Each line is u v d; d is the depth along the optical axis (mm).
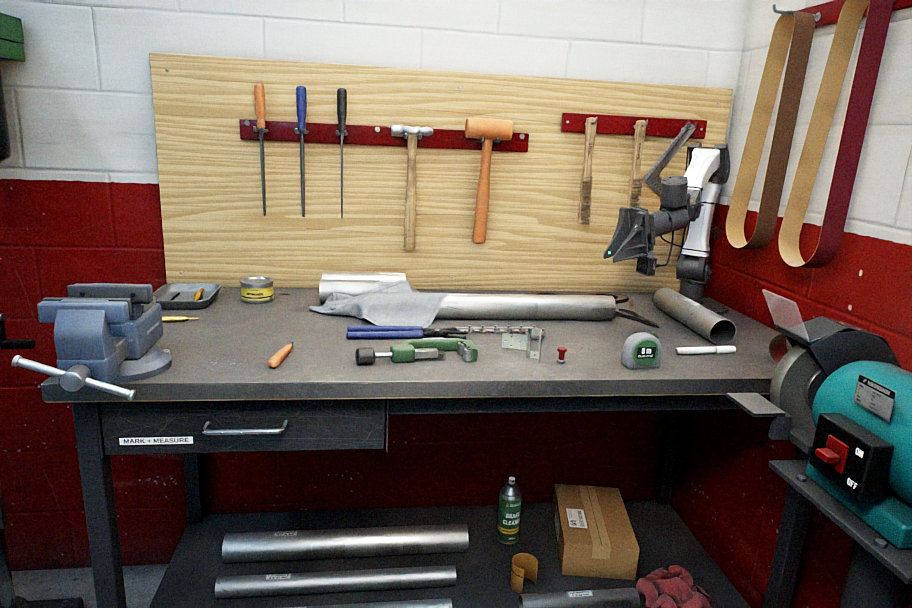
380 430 1215
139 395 1081
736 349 1411
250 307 1545
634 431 2047
